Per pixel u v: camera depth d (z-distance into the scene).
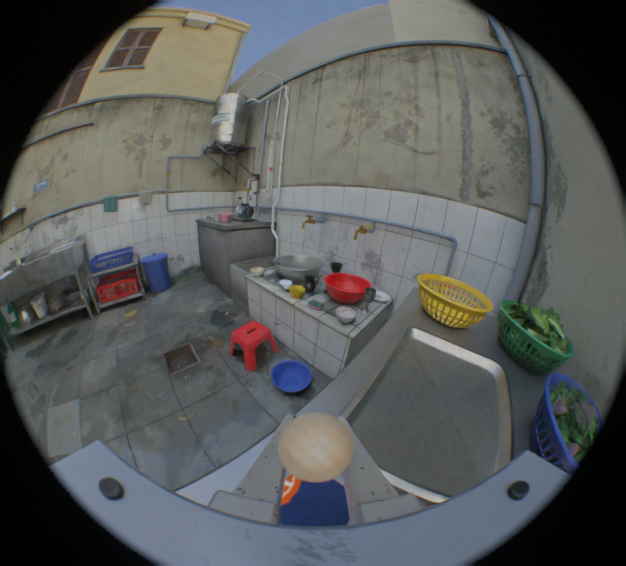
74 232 0.903
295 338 1.242
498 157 0.576
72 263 0.777
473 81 0.410
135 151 1.193
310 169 1.522
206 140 1.835
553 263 0.343
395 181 1.090
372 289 1.088
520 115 0.317
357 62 0.830
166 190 1.720
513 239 0.670
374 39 0.726
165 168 1.608
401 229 1.167
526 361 0.217
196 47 1.200
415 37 0.493
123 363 0.819
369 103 0.969
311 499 0.100
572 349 0.127
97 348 0.805
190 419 0.680
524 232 0.605
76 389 0.416
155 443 0.476
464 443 0.135
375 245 1.332
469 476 0.089
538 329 0.219
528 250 0.530
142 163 1.342
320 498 0.101
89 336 0.856
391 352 0.292
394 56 0.634
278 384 1.008
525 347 0.224
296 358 1.244
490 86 0.347
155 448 0.452
